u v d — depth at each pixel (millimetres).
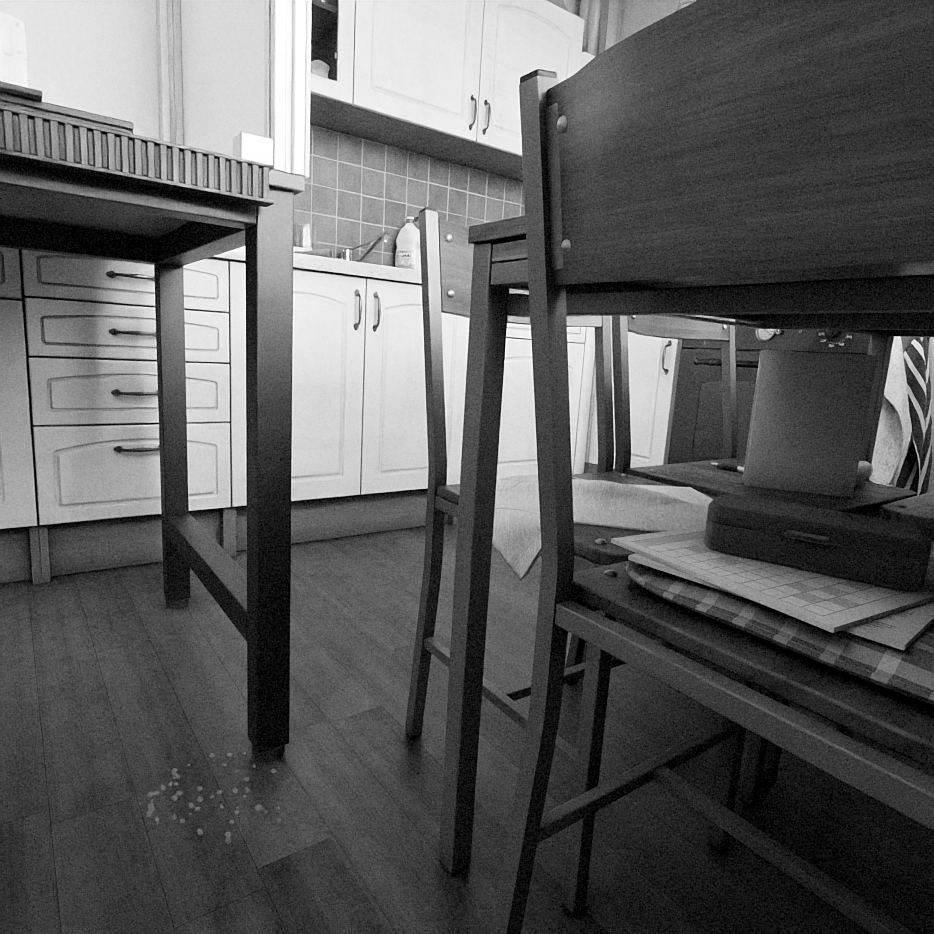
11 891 703
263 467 855
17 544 1532
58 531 1578
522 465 2387
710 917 722
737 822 616
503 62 2334
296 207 2284
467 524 683
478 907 717
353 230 2425
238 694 1116
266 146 776
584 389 2509
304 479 1885
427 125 2200
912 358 1849
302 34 775
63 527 1583
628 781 666
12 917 672
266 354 830
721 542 536
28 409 1452
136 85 1274
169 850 771
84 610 1412
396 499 2148
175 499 1404
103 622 1359
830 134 280
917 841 860
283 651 922
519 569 723
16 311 1406
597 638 504
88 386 1513
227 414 1715
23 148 617
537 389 506
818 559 496
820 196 288
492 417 665
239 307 1683
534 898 734
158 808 838
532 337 497
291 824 824
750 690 415
